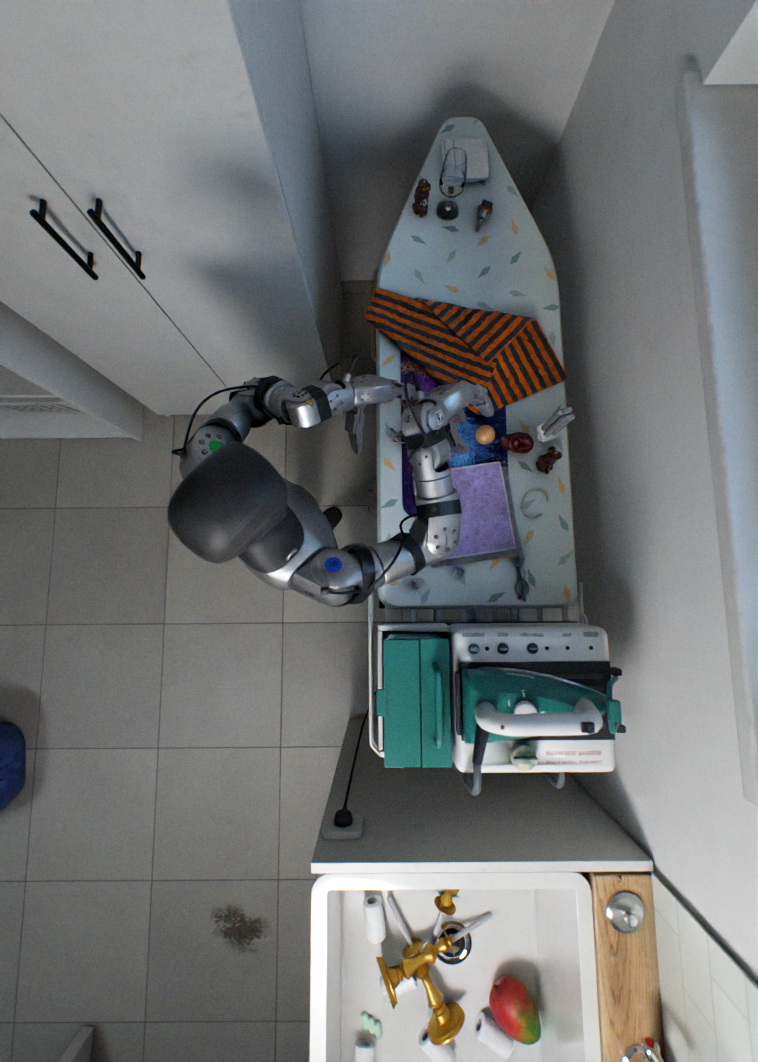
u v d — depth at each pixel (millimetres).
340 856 879
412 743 782
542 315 1013
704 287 678
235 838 1703
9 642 1793
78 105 634
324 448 1882
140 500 1859
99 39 557
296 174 925
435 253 1032
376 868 858
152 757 1739
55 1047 1622
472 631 818
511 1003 995
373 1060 1025
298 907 1673
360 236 1647
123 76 598
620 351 969
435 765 778
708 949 703
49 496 1863
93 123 659
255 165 728
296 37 939
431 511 734
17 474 1875
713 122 706
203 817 1712
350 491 1860
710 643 708
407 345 985
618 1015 826
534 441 978
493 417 983
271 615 1801
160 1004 1637
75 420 1870
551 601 937
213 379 1501
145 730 1751
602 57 1036
